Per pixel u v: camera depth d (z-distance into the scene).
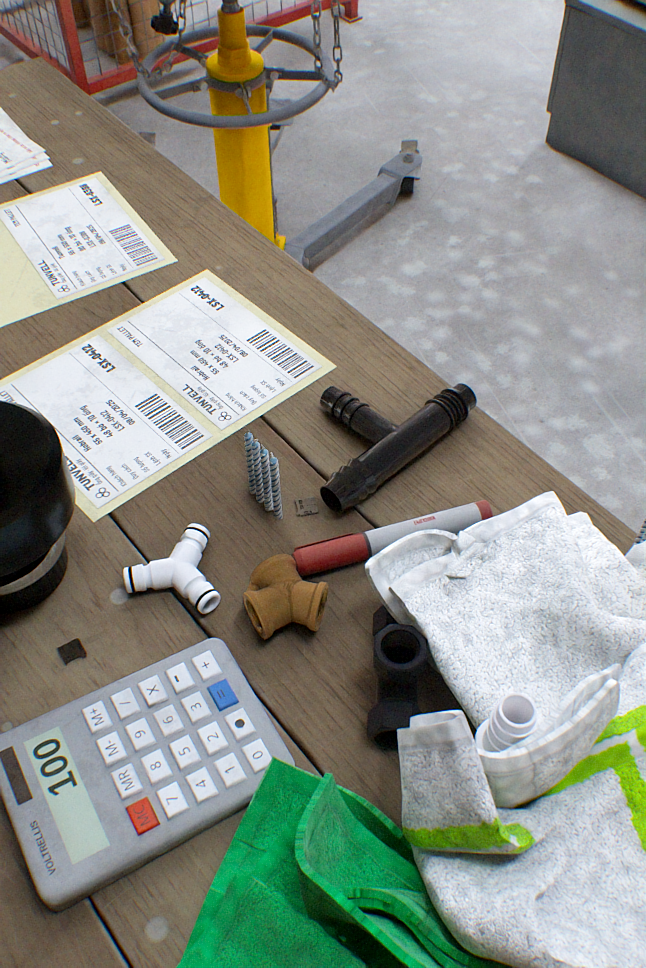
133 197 0.880
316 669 0.566
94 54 2.725
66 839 0.484
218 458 0.674
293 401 0.710
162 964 0.464
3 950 0.468
